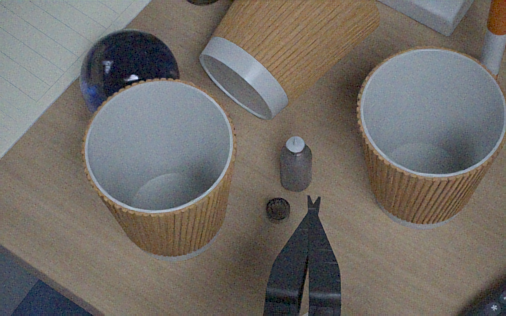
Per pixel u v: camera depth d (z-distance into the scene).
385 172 0.790
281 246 0.871
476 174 0.776
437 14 0.931
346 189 0.890
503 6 0.813
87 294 0.859
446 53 0.813
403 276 0.856
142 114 0.833
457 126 0.868
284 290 0.699
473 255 0.861
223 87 0.924
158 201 0.888
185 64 0.947
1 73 0.948
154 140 0.861
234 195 0.892
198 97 0.810
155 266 0.867
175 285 0.860
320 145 0.908
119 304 0.854
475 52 0.942
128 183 0.874
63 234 0.882
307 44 0.865
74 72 0.945
